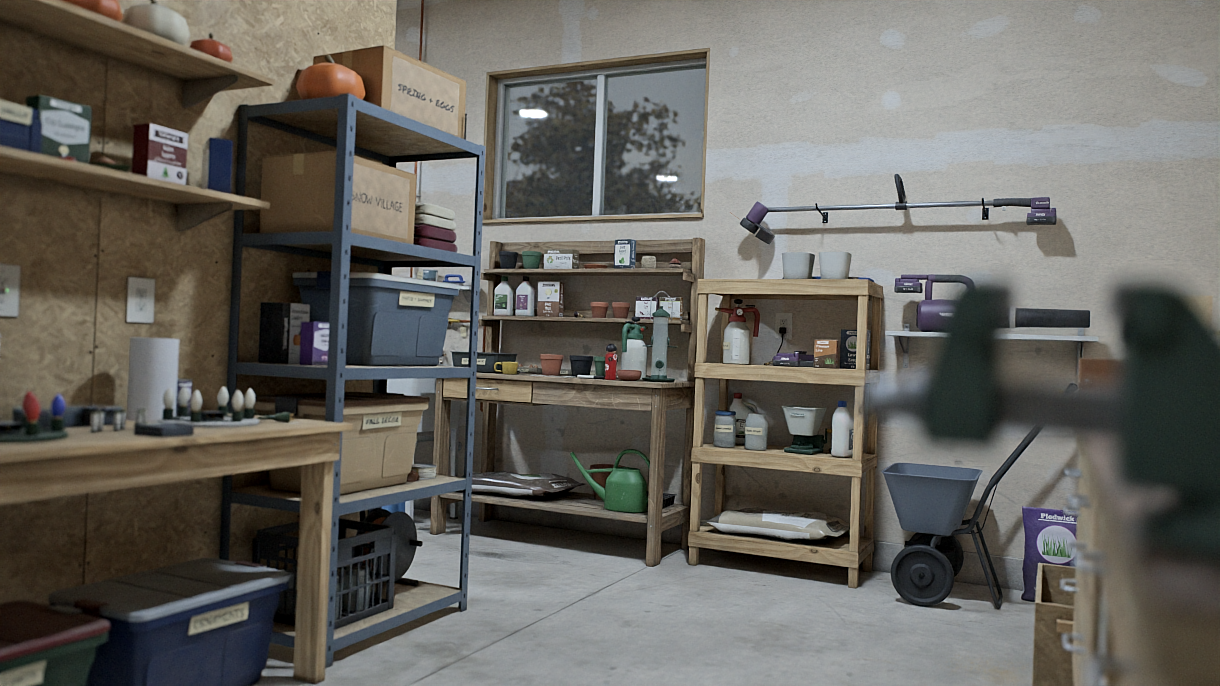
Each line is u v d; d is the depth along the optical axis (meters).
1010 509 4.190
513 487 4.732
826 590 4.004
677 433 4.889
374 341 3.105
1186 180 3.931
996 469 4.219
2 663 1.975
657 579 4.082
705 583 4.044
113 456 2.064
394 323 3.183
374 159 3.642
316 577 2.697
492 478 4.803
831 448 4.364
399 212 3.180
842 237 4.546
